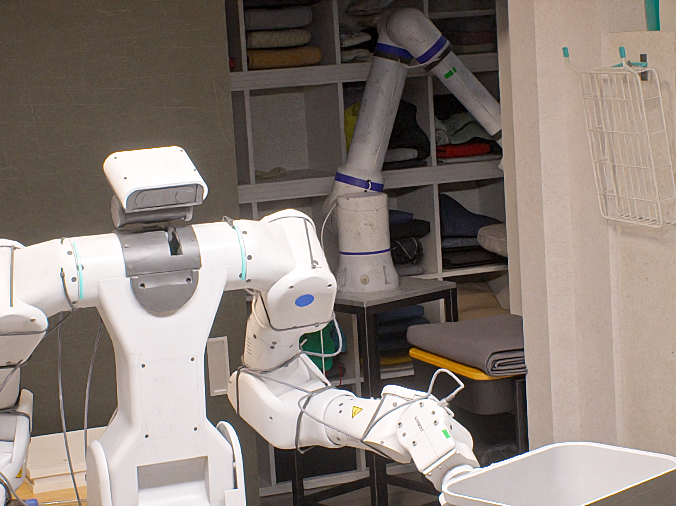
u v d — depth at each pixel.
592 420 4.218
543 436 4.315
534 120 4.173
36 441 3.601
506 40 4.760
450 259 6.264
